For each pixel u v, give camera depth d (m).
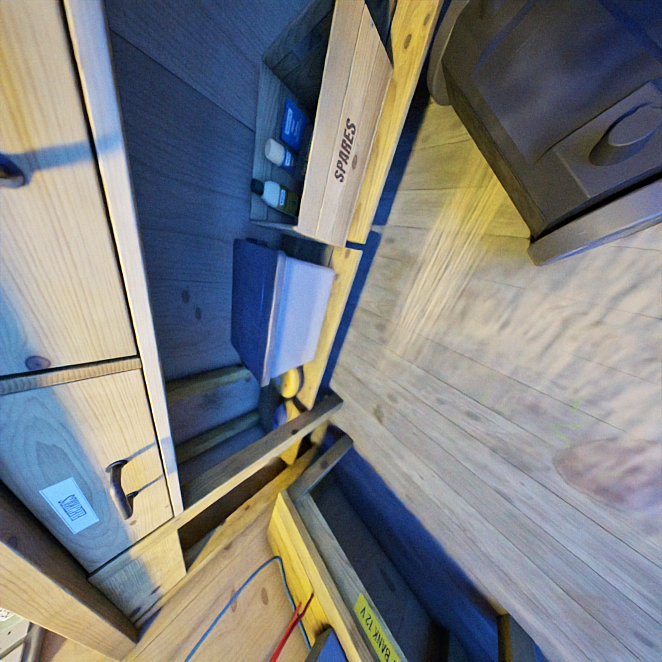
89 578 0.342
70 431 0.224
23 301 0.159
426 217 0.579
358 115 0.406
